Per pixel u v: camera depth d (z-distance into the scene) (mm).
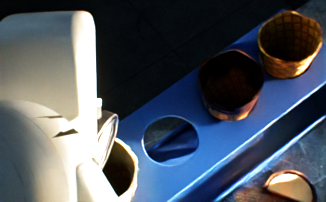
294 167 694
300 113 724
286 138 709
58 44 352
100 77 1841
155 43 1891
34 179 250
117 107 1785
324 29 787
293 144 706
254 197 680
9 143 243
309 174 689
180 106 621
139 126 613
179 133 721
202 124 609
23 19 364
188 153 707
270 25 636
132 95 1802
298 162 697
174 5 1961
